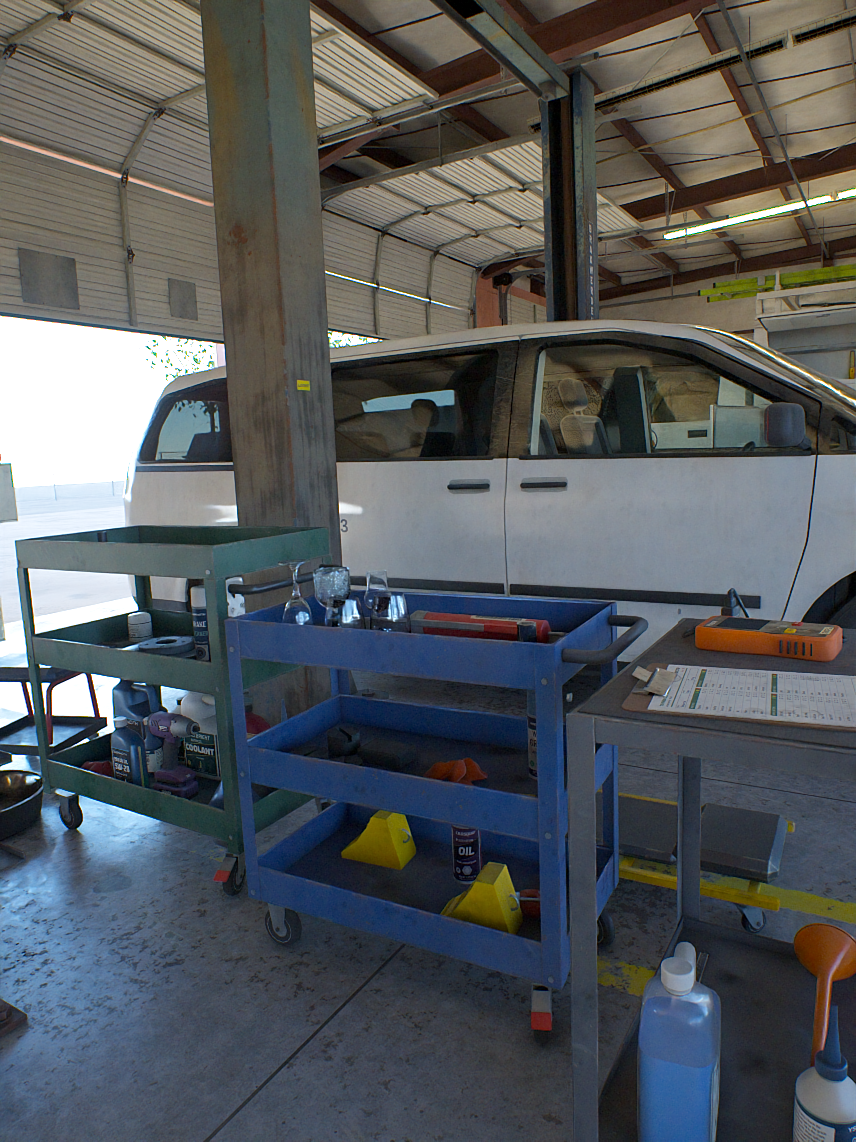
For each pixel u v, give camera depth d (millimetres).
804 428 2556
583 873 1024
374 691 3283
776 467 2677
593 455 3015
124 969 1771
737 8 6441
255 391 2870
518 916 1644
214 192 2839
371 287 9478
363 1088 1402
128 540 2708
